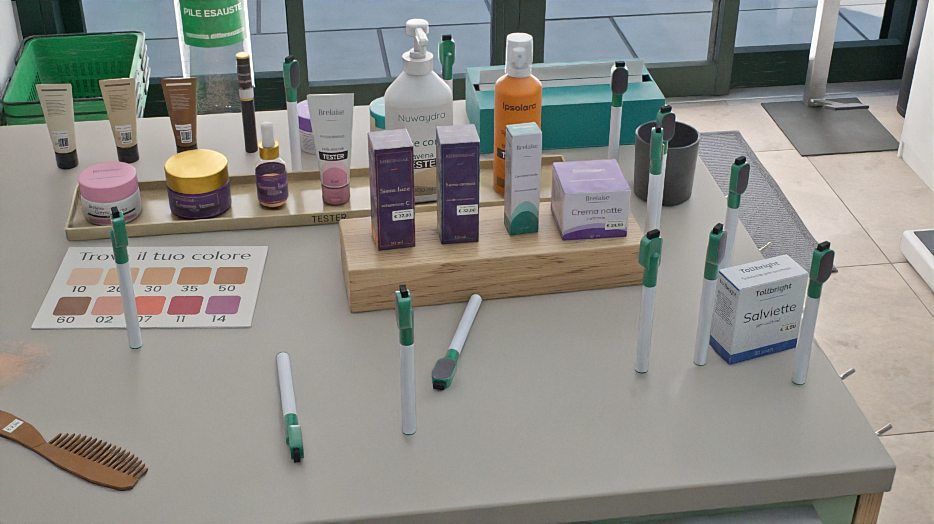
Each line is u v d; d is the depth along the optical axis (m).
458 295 1.250
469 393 1.133
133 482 1.026
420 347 1.192
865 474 1.053
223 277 1.289
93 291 1.266
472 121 1.570
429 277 1.232
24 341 1.197
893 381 2.623
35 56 3.319
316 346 1.192
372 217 1.251
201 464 1.051
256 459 1.056
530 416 1.106
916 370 2.655
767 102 3.758
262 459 1.057
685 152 1.383
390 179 1.203
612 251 1.255
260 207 1.409
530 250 1.245
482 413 1.109
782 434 1.087
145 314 1.232
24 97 3.147
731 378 1.154
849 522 1.096
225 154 1.523
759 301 1.143
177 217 1.389
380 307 1.241
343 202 1.413
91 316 1.229
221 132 1.573
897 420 2.515
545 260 1.246
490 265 1.238
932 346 2.728
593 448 1.070
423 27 1.321
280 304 1.252
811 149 3.500
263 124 1.362
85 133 1.569
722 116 3.688
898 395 2.583
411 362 1.044
